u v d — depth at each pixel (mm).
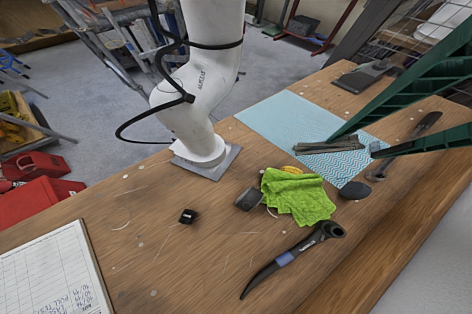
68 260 310
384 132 468
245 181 394
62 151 1461
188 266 308
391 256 258
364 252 296
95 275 298
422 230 269
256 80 1961
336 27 1944
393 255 257
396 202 366
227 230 339
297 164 417
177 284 294
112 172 1351
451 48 51
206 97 180
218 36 157
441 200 297
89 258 311
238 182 393
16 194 965
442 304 184
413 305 199
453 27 475
